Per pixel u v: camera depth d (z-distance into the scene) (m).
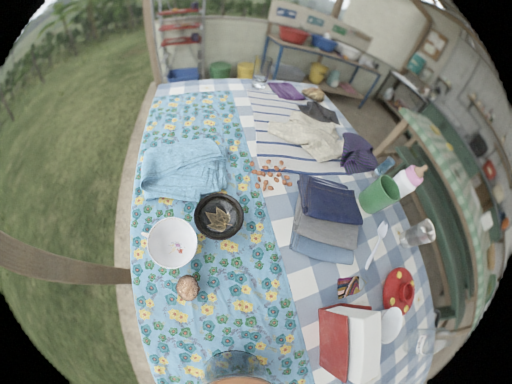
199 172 0.372
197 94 0.574
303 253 0.314
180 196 0.337
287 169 0.435
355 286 0.287
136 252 0.273
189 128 0.470
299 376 0.176
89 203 0.994
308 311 0.259
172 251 0.284
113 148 1.304
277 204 0.379
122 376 0.373
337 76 1.939
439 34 0.975
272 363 0.194
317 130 0.504
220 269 0.288
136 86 1.923
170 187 0.341
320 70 1.820
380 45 2.471
